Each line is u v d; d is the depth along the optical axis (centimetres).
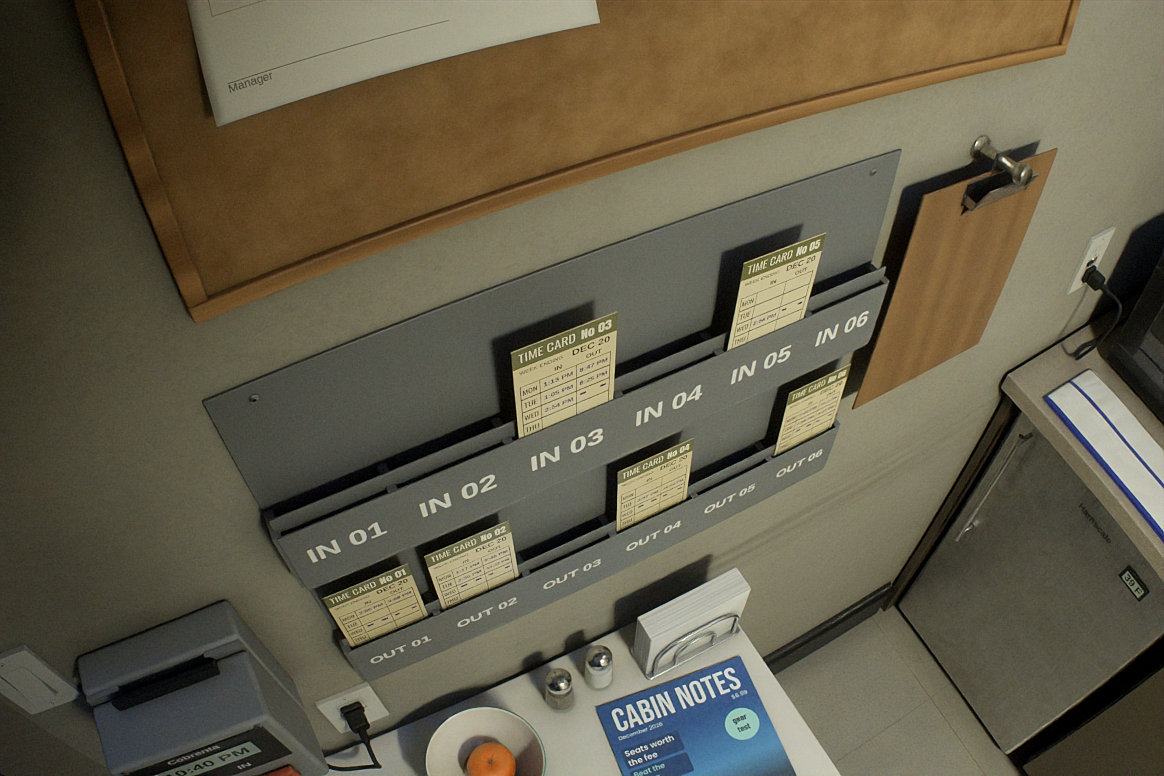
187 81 38.0
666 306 71.3
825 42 56.8
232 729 64.3
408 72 44.2
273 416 58.5
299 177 45.6
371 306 56.4
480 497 72.6
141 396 51.5
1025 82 73.6
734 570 108.7
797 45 55.8
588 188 58.2
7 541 53.2
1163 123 96.7
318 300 53.8
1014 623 150.6
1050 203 94.3
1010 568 147.5
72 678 68.4
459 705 110.2
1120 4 71.8
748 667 112.9
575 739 107.0
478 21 42.7
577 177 55.0
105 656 66.5
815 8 54.0
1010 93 73.7
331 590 77.6
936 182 78.3
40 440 49.2
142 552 61.7
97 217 41.4
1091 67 77.5
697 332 76.1
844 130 66.3
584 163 54.8
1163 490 109.0
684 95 54.7
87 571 59.9
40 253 40.7
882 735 175.3
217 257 46.4
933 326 93.1
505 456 70.0
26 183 37.5
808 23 54.7
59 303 43.6
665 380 73.3
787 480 101.9
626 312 69.3
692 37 51.4
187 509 61.0
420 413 66.0
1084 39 73.2
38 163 37.2
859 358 96.1
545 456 72.8
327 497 64.3
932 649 182.3
